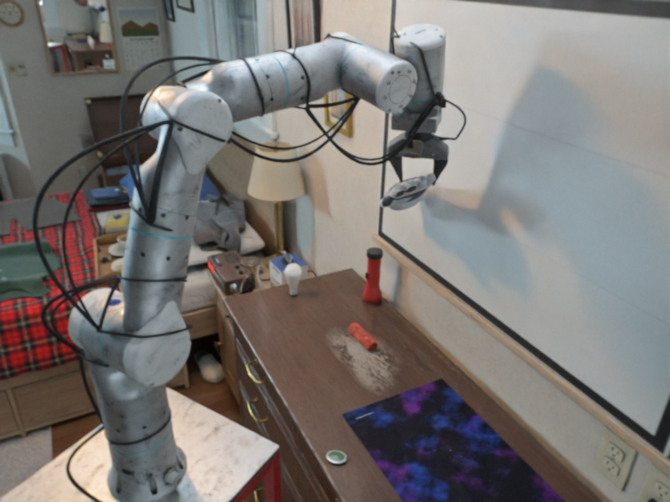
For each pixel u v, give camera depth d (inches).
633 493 42.69
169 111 33.50
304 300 69.54
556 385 46.30
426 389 55.20
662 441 38.72
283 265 83.56
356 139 70.77
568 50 39.13
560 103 40.61
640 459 41.45
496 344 53.73
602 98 37.48
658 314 36.99
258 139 103.69
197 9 122.86
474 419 51.68
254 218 109.20
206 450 47.88
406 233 63.26
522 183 45.54
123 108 33.45
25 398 89.75
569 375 45.17
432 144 47.39
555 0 39.29
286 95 39.55
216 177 130.45
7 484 84.57
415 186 47.09
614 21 35.68
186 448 48.06
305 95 40.69
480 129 48.75
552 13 39.73
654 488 40.59
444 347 62.07
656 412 38.67
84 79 157.13
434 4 51.00
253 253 103.97
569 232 42.21
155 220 34.35
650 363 38.29
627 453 42.20
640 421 40.00
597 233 39.97
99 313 37.48
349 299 69.89
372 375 57.04
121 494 43.31
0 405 88.33
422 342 62.15
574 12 38.13
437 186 56.11
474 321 54.64
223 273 85.58
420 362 59.02
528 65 42.57
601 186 38.90
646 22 33.87
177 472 44.93
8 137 156.86
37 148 159.16
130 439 40.92
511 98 44.78
